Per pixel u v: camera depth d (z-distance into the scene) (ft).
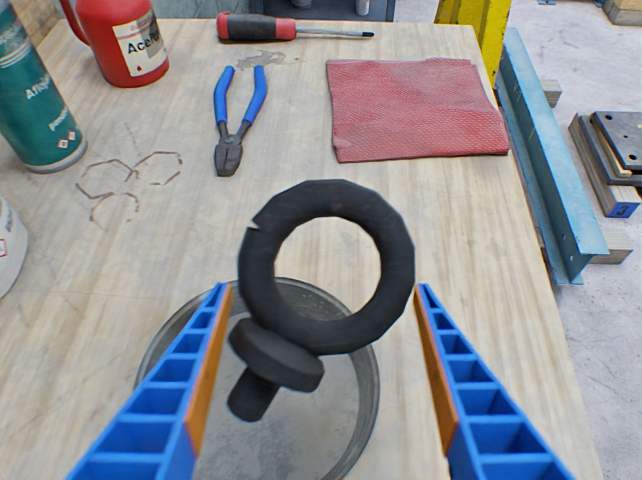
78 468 0.325
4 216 1.129
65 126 1.347
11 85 1.157
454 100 1.568
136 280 1.164
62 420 0.950
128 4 1.464
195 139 1.496
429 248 1.225
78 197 1.340
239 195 1.343
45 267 1.188
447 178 1.385
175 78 1.710
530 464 0.340
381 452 0.915
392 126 1.466
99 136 1.508
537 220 4.704
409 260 0.532
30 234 1.256
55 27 1.962
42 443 0.921
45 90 1.245
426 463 0.902
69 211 1.307
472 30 1.928
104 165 1.423
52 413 0.959
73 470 0.324
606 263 4.702
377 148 1.431
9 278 1.133
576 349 4.155
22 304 1.120
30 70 1.180
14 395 0.981
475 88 1.630
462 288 1.149
